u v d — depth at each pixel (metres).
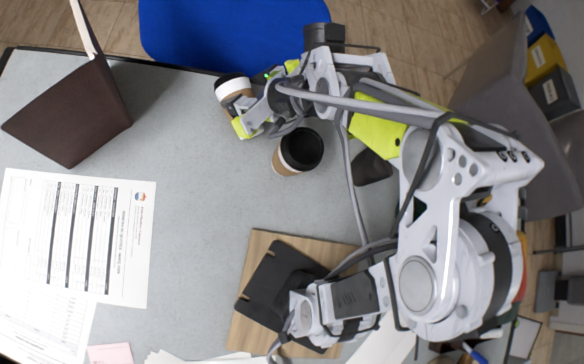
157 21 0.612
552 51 1.050
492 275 0.091
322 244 0.434
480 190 0.127
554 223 1.052
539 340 0.790
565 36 1.000
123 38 1.461
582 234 0.772
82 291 0.423
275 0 0.518
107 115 0.430
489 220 0.114
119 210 0.465
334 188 0.474
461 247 0.107
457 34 1.528
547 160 0.554
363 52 1.438
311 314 0.272
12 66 0.559
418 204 0.411
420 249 0.130
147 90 0.534
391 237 0.160
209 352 0.393
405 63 1.424
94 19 1.509
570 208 0.485
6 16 1.552
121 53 1.430
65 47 1.453
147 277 0.432
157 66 0.550
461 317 0.093
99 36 1.469
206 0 0.554
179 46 0.679
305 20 0.530
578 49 0.884
